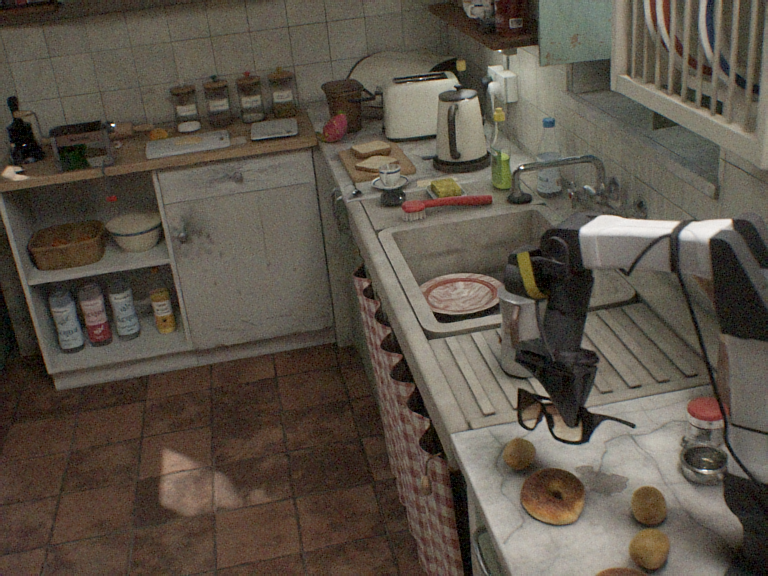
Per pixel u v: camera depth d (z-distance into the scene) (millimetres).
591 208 2366
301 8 3471
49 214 3595
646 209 2030
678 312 1827
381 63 3429
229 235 3358
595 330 1818
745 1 1231
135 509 2843
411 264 2410
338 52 3564
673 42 1320
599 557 1233
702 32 1215
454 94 2689
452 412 1582
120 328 3591
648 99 1406
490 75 2929
